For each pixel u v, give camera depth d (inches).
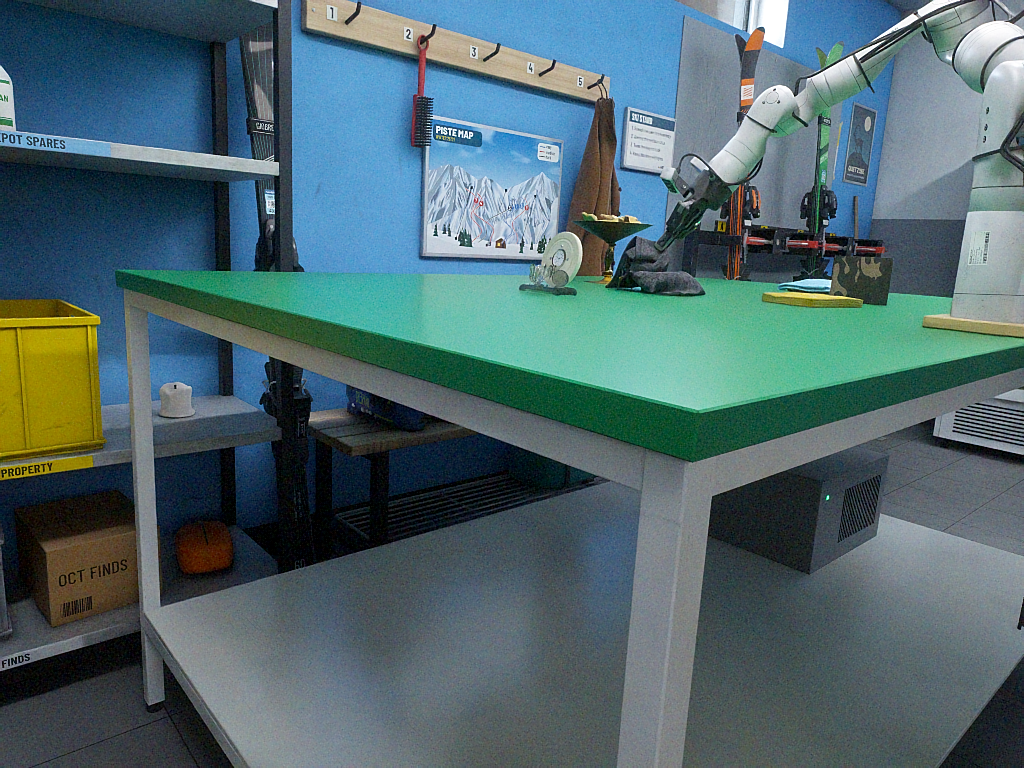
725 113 129.27
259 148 70.75
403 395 24.21
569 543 70.97
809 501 66.07
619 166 113.50
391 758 40.39
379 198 86.38
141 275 45.85
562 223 107.41
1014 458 146.22
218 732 42.92
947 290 166.29
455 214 93.15
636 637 17.30
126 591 61.17
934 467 136.58
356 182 84.02
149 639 54.99
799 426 18.28
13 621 58.20
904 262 172.82
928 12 47.43
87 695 57.92
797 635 55.91
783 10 137.59
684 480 15.86
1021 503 118.14
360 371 26.27
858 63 49.56
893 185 173.25
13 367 51.42
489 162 95.31
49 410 53.42
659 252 56.52
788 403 17.64
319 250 82.45
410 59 85.85
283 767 39.28
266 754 40.18
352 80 81.47
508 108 96.89
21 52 61.28
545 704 45.86
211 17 61.75
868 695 48.64
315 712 43.93
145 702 57.44
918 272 170.65
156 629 52.06
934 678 51.06
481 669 49.26
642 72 113.19
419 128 84.96
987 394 30.99
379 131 84.82
